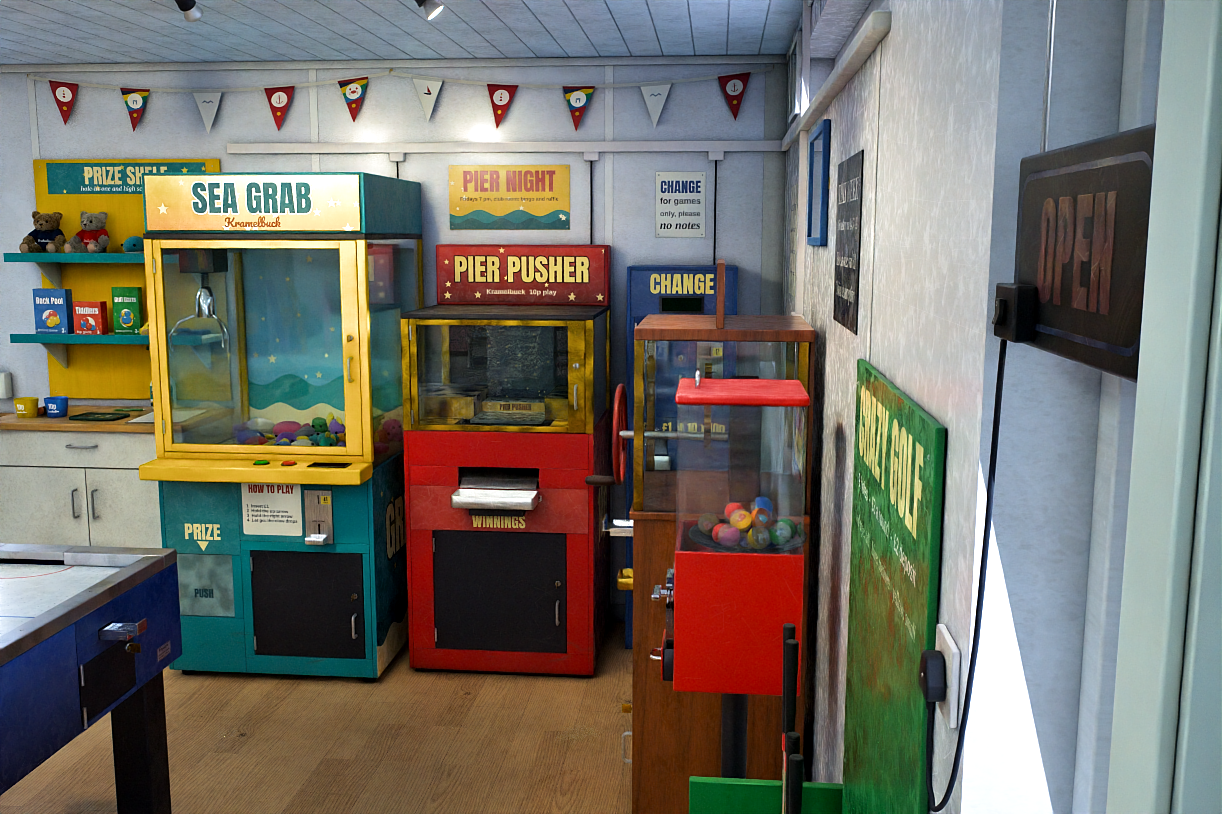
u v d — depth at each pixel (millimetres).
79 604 2514
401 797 3237
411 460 4037
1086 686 1091
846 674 2027
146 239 3875
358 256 3811
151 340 3927
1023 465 1086
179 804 3194
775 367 4501
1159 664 611
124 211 4653
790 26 3742
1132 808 647
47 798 3227
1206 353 582
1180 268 592
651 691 2832
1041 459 1083
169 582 2925
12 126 4659
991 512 1048
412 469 4042
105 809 3165
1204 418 587
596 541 4114
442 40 4024
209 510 4002
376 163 4536
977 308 1106
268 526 3989
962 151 1187
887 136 1726
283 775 3367
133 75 4578
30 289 4758
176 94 4573
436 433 4013
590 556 4026
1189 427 588
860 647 1840
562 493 4001
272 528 3989
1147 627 629
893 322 1637
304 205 3807
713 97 4371
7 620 2505
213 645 4079
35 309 4644
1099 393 1069
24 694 2317
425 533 4073
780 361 4496
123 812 2904
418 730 3676
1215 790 607
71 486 4380
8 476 4399
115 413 4517
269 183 3807
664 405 4245
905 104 1561
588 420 3952
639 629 2810
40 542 4428
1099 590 1059
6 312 4784
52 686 2414
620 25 3731
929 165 1374
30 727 2339
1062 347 882
